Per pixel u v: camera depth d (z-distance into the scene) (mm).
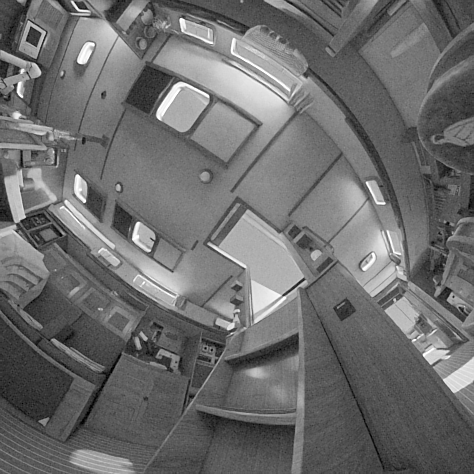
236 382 414
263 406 236
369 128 645
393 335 192
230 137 1057
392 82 331
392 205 943
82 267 1264
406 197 839
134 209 1384
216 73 764
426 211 822
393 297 2568
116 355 749
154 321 1561
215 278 1798
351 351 267
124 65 595
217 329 1872
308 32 328
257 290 1741
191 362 1226
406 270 1404
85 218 1375
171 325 1731
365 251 1595
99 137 894
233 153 1118
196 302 1994
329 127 893
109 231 1489
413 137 449
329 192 1261
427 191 667
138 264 1704
